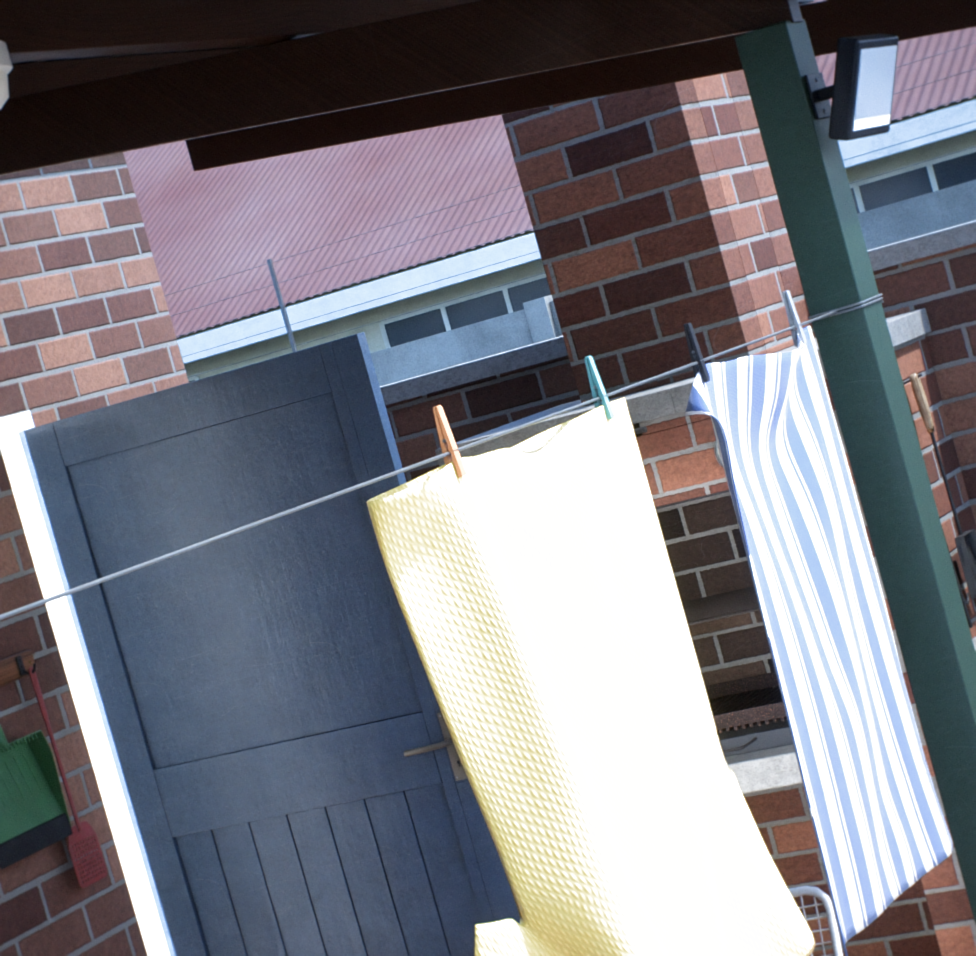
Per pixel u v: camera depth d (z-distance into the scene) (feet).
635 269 21.468
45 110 13.679
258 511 22.137
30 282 23.589
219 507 22.283
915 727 11.723
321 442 21.787
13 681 18.351
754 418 10.947
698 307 21.289
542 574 9.062
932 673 12.056
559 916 8.707
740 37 11.925
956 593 12.153
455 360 48.679
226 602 22.411
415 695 21.828
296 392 21.766
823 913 23.040
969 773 12.063
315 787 22.324
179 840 23.006
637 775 9.344
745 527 10.625
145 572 22.688
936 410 21.969
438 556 8.702
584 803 8.709
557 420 21.089
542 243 21.785
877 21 18.967
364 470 21.633
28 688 18.529
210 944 23.057
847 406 12.010
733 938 9.763
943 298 22.002
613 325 21.638
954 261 21.907
